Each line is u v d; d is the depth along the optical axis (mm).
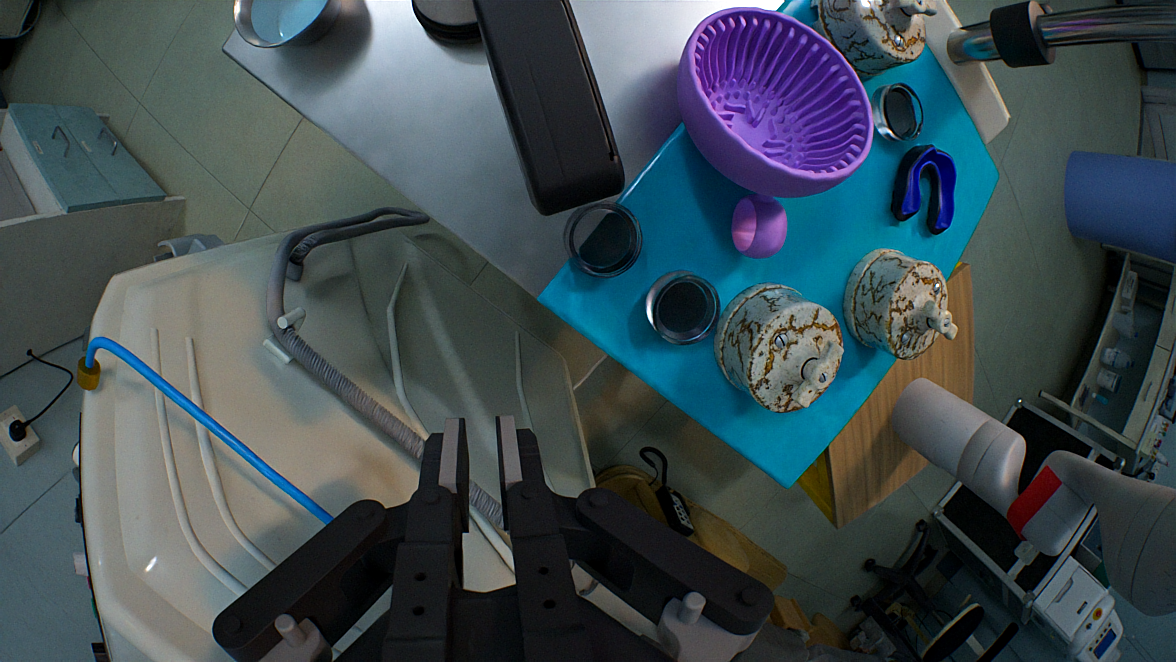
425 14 179
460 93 211
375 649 65
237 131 889
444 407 456
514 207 228
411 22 198
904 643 866
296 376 308
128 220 712
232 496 182
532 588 79
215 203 927
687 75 167
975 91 236
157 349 205
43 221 425
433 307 658
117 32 729
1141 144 1143
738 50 201
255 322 317
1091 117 1056
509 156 221
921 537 1415
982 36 186
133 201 700
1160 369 648
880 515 1412
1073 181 1066
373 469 292
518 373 667
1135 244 749
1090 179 955
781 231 206
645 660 67
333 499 240
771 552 1374
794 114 212
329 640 79
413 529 98
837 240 247
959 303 475
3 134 386
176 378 205
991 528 1129
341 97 205
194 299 270
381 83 205
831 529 1386
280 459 233
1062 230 1188
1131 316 1104
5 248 335
